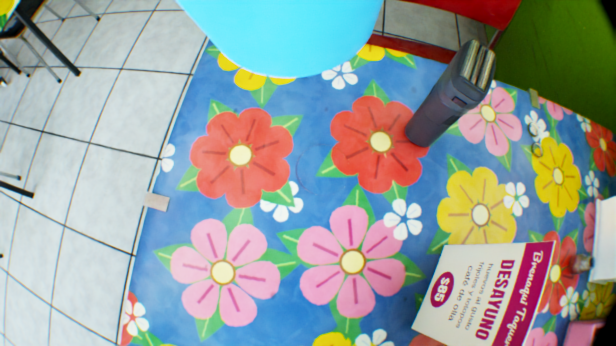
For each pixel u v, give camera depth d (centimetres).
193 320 31.6
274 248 33.9
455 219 33.8
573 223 32.0
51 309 99.6
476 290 23.6
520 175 34.8
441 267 31.2
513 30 95.7
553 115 37.3
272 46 6.5
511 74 98.9
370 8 5.8
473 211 33.9
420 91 38.9
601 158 34.6
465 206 34.1
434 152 36.4
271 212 35.1
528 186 34.3
